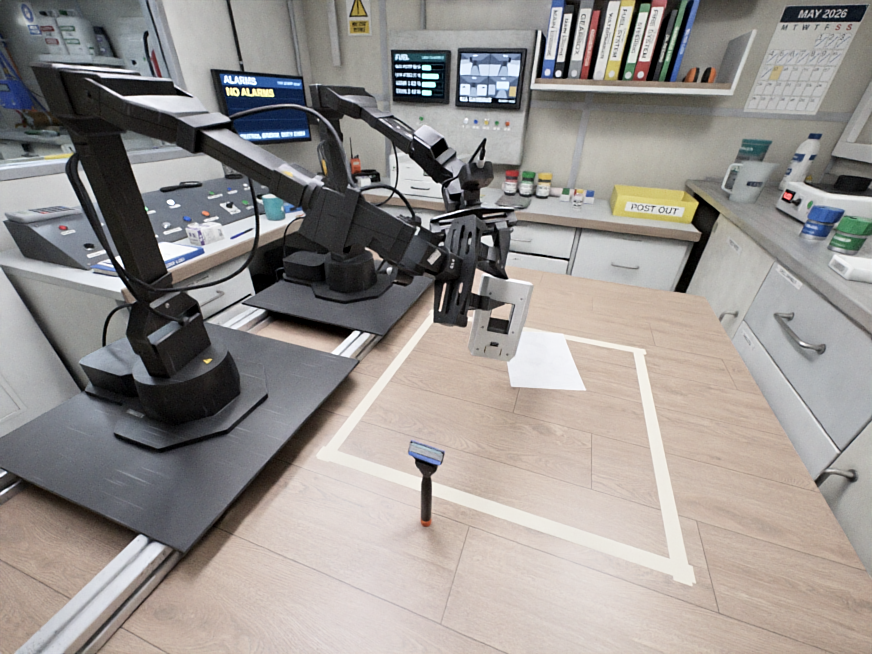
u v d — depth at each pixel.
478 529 0.486
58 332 1.212
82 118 0.372
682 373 0.789
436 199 2.037
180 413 0.539
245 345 0.738
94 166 0.398
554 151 2.150
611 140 2.037
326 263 0.918
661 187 2.073
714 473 0.574
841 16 1.565
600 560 0.458
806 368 0.886
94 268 1.074
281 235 1.504
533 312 0.995
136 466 0.494
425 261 0.445
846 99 1.682
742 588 0.437
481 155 0.531
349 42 2.201
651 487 0.549
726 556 0.468
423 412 0.663
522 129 2.032
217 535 0.467
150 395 0.522
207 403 0.551
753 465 0.590
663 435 0.637
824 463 0.779
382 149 2.457
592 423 0.655
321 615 0.399
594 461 0.585
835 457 0.758
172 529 0.425
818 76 1.672
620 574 0.445
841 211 1.062
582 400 0.705
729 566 0.458
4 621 0.385
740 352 1.186
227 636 0.381
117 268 0.395
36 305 1.169
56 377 1.269
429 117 2.147
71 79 0.333
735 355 0.855
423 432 0.623
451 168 0.659
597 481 0.554
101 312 1.071
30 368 1.201
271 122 1.960
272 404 0.602
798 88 1.710
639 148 2.015
